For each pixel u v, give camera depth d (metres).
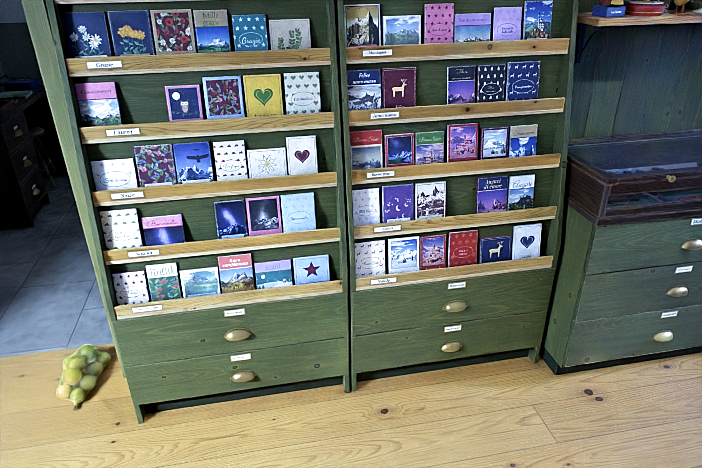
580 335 2.182
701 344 2.356
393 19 1.809
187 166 1.813
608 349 2.253
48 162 4.374
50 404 2.227
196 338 1.997
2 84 4.325
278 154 1.863
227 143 1.816
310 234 1.940
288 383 2.251
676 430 2.072
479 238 2.120
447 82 1.905
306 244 1.981
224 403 2.221
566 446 2.010
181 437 2.067
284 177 1.860
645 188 1.906
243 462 1.962
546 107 1.975
